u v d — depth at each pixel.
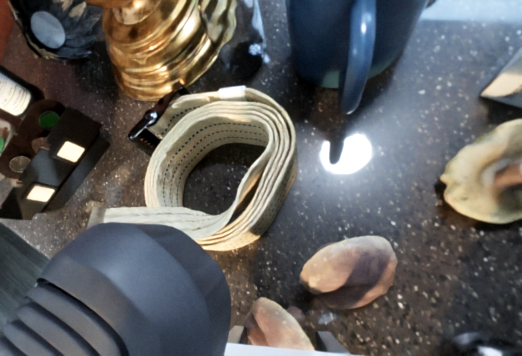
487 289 0.154
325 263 0.153
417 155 0.175
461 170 0.153
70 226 0.315
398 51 0.174
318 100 0.206
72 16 0.331
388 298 0.174
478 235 0.158
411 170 0.175
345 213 0.190
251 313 0.194
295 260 0.201
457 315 0.158
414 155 0.175
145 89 0.272
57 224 0.326
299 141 0.209
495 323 0.151
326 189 0.197
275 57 0.225
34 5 0.312
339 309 0.185
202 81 0.255
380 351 0.173
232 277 0.221
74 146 0.268
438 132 0.171
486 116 0.162
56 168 0.274
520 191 0.143
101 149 0.296
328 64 0.176
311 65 0.186
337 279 0.154
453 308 0.159
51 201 0.305
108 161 0.299
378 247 0.147
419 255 0.169
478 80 0.165
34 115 0.278
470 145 0.152
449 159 0.167
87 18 0.342
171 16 0.222
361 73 0.131
